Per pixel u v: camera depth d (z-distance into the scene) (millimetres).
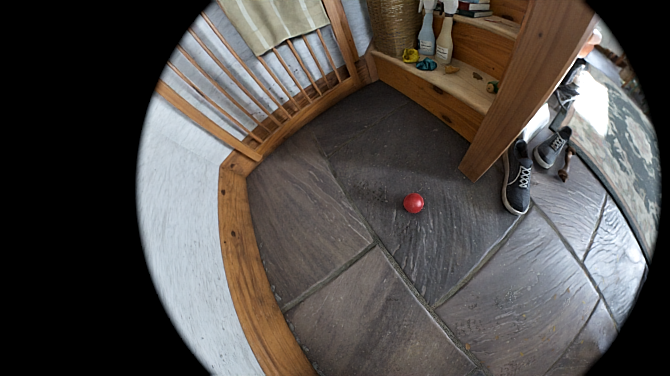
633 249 271
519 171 440
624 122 513
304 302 442
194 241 276
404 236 498
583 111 589
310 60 557
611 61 1029
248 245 498
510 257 422
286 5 278
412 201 465
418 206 466
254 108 534
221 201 472
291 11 305
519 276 392
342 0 408
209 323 177
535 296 354
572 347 229
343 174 619
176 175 281
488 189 517
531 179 506
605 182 420
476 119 490
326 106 794
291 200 608
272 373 215
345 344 377
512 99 225
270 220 584
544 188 485
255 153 613
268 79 491
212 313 205
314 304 438
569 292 323
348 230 529
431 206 525
